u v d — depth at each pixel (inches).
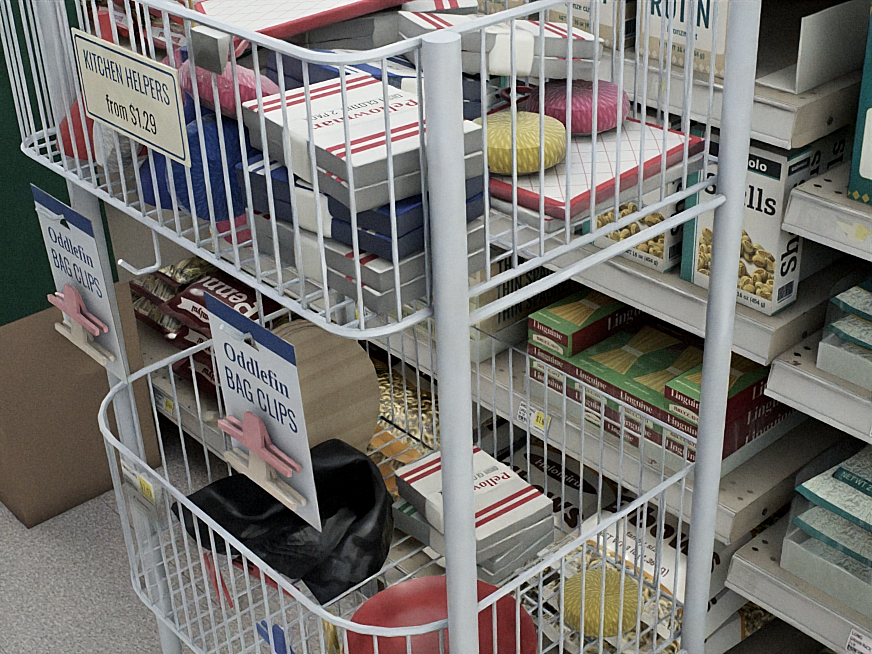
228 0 45.97
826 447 62.22
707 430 43.27
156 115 35.00
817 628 56.33
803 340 56.36
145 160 40.34
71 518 88.87
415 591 48.41
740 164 38.40
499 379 68.79
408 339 73.54
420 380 77.40
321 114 33.40
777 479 60.17
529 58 39.13
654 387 62.11
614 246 36.23
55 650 77.52
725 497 59.14
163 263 51.19
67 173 41.66
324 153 31.63
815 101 50.16
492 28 39.02
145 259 50.56
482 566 51.58
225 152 33.34
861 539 55.55
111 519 88.62
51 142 44.48
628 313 66.71
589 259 35.59
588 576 49.93
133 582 52.46
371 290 32.46
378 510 52.96
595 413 64.02
